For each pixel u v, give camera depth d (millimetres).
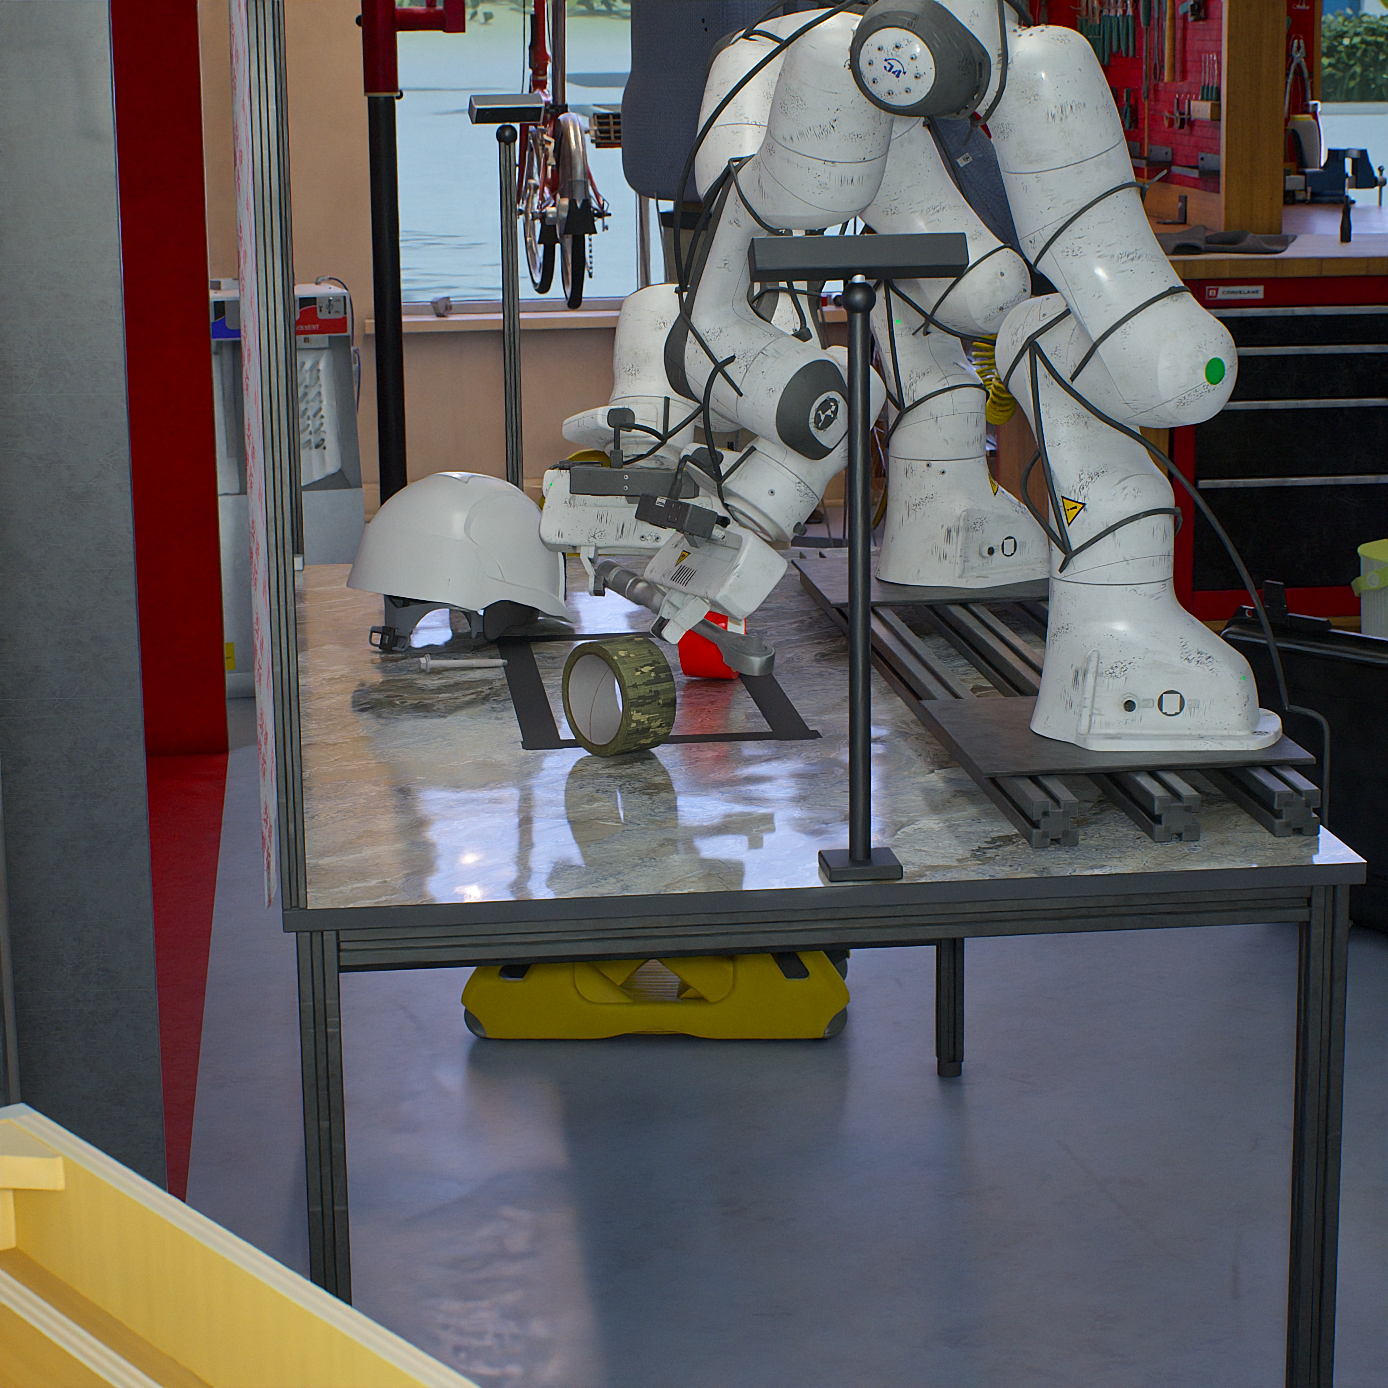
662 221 6416
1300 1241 2714
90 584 3368
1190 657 2848
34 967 3444
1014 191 2776
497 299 9200
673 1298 3596
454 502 3539
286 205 4015
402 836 2764
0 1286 1491
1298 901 2657
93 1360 1407
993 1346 3454
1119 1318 3522
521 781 2955
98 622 3377
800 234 3257
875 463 9199
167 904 5221
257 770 6140
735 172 2928
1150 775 2802
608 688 3101
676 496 3064
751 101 3319
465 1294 3615
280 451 2469
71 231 3293
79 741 3401
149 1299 1462
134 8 5999
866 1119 4168
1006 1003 4645
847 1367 3406
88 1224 1507
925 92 2703
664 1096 4268
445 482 3569
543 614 3733
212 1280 1405
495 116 3990
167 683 6263
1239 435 6937
